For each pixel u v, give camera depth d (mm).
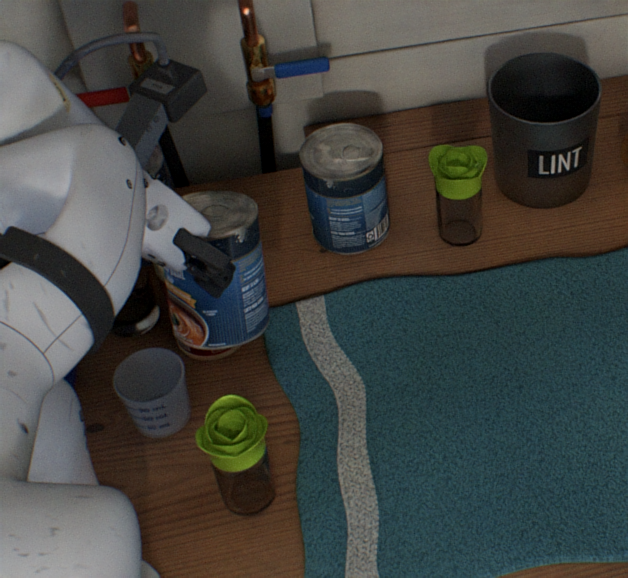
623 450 1137
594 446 1141
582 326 1242
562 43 1483
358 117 1491
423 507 1097
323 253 1326
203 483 1124
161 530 1090
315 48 1381
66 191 728
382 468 1127
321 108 1469
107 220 706
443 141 1452
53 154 732
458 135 1459
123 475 1131
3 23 1291
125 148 760
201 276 981
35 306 662
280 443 1153
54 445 805
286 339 1233
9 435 618
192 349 1216
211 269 965
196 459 1142
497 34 1453
